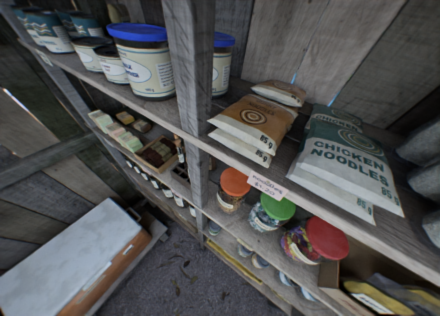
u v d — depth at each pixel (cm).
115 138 69.2
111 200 106.3
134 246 102.7
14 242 79.2
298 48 35.4
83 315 90.9
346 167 16.4
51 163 72.6
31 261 79.2
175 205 88.7
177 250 141.2
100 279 86.8
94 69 37.5
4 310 67.0
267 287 97.4
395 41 27.2
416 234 17.9
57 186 83.8
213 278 130.2
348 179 15.8
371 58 30.0
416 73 28.0
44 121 66.8
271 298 94.0
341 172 16.2
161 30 27.6
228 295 123.8
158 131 79.2
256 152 21.3
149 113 29.1
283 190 20.4
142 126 76.1
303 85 39.6
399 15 25.3
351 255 47.9
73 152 78.4
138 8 53.7
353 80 33.5
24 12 37.0
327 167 16.6
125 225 96.2
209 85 20.9
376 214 19.2
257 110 23.0
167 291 121.1
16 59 53.2
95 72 38.0
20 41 49.1
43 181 77.2
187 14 13.5
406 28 25.7
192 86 18.7
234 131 20.3
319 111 32.2
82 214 105.6
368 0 26.1
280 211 37.3
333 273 39.1
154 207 166.4
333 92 36.9
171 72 30.5
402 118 32.9
